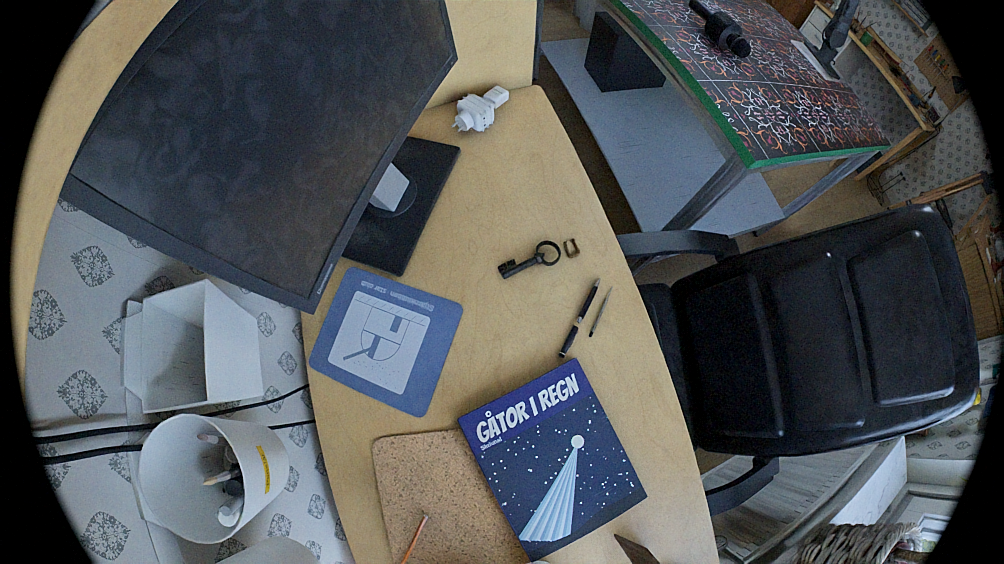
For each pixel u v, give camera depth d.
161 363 0.214
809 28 1.305
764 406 0.511
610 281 0.504
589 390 0.436
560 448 0.411
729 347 0.611
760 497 0.619
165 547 0.130
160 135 0.127
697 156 1.189
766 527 0.493
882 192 1.477
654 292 0.790
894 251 0.277
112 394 0.147
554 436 0.416
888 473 0.359
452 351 0.472
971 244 0.401
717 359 0.641
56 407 0.080
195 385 0.260
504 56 0.554
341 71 0.272
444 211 0.544
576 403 0.430
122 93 0.087
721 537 0.534
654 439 0.429
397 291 0.497
